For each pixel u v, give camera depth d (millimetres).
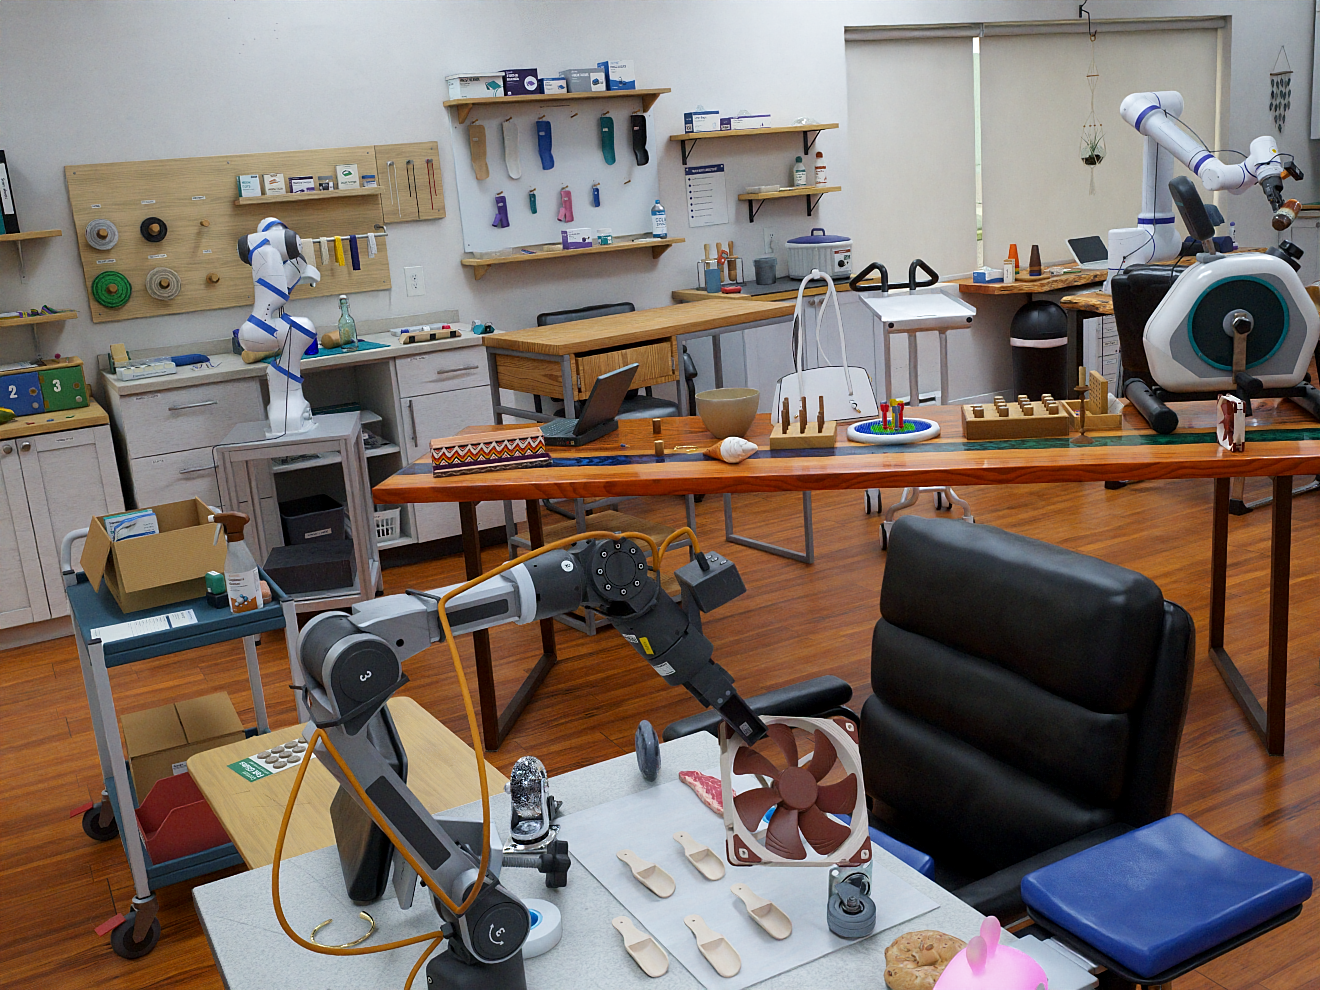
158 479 4763
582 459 3514
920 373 7109
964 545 1866
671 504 5969
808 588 4675
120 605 2867
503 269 5859
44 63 4856
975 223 7214
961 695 1855
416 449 5212
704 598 1213
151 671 4374
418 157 5565
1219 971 2398
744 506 5836
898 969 1233
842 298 6078
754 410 3601
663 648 1215
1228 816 2927
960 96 7009
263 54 5215
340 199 5440
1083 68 7387
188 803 2928
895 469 3135
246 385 4852
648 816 1606
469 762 1990
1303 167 8297
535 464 3472
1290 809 2935
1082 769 1665
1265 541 4787
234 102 5196
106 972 2675
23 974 2692
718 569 1215
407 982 1171
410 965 1344
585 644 4302
